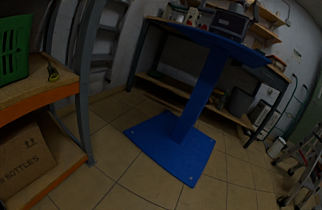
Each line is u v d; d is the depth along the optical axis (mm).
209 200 491
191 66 1660
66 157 362
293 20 745
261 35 1106
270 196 481
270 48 1132
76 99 317
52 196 226
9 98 87
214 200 492
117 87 1222
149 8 993
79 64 263
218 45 555
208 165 755
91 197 339
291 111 1215
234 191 561
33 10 175
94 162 509
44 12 244
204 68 648
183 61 1676
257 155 1002
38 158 209
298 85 1056
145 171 588
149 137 832
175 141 869
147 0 887
